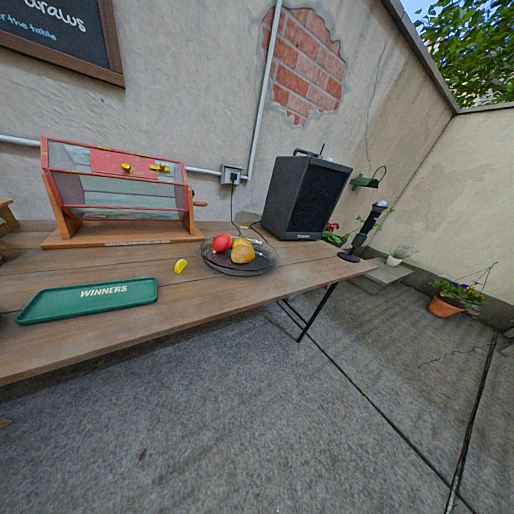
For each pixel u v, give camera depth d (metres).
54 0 0.444
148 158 0.505
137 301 0.334
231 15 0.613
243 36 0.658
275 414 0.751
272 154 0.986
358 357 1.082
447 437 0.779
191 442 0.635
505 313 1.557
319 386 0.887
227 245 0.586
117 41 0.519
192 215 0.662
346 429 0.745
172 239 0.619
